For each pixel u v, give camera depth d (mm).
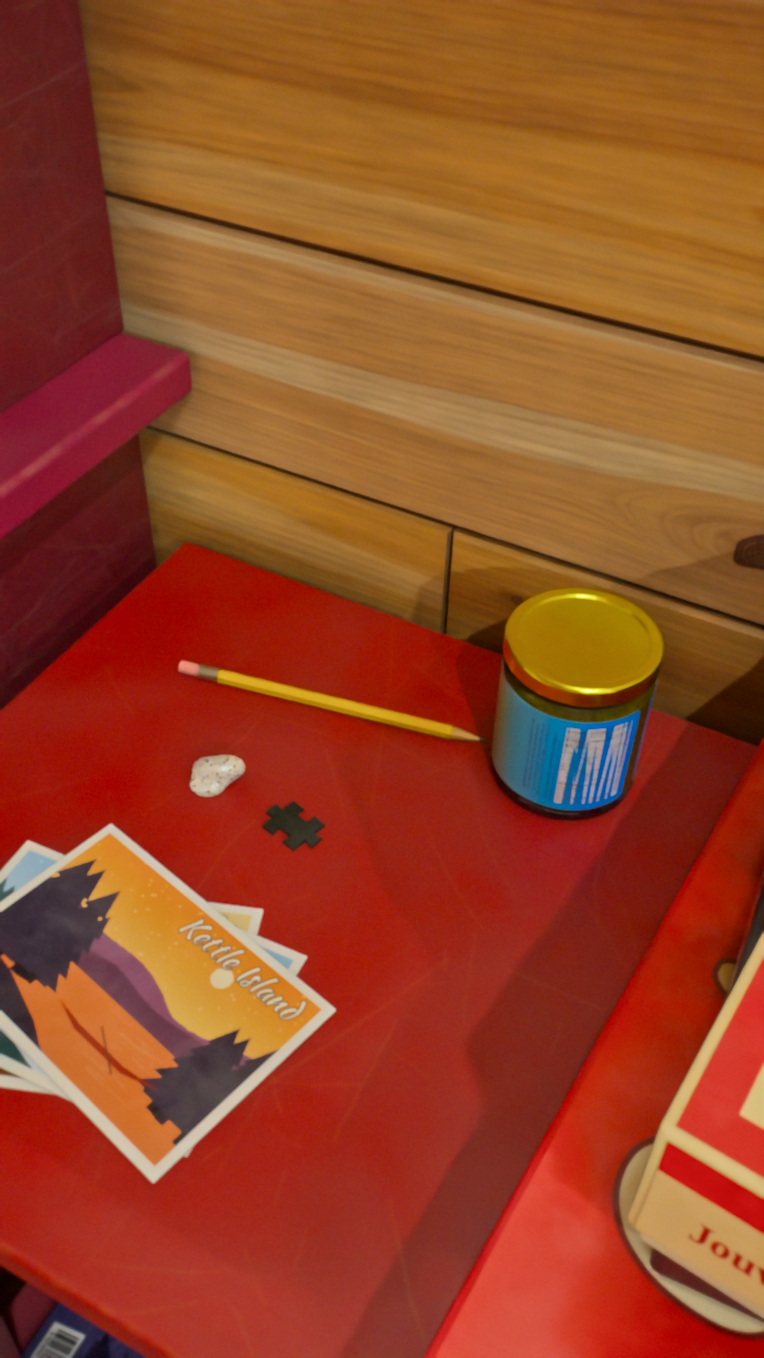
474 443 627
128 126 610
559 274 548
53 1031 509
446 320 591
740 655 627
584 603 584
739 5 450
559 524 633
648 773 626
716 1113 299
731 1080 306
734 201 493
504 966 540
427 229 565
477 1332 365
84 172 615
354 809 604
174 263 650
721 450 563
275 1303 437
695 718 667
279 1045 506
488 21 496
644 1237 339
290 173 582
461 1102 493
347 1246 451
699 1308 372
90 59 597
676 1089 423
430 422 633
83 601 741
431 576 698
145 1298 437
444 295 583
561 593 588
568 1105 418
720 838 505
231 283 640
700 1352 363
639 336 550
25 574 682
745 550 589
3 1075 497
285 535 735
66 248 622
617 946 549
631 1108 418
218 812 601
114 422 632
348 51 532
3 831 590
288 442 689
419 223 565
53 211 605
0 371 609
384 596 727
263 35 546
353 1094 495
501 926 555
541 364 581
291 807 602
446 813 604
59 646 734
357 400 647
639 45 475
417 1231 456
